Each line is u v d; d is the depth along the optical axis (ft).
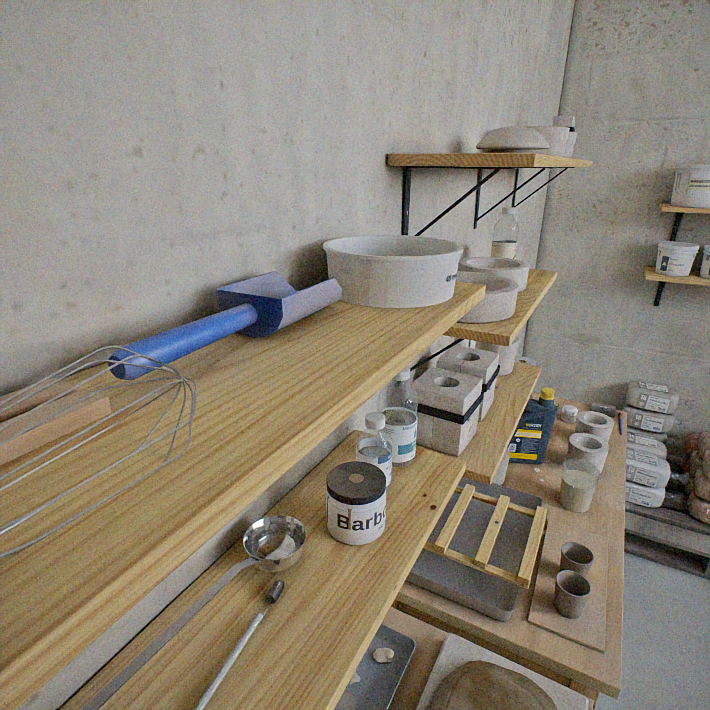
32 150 1.222
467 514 4.962
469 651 3.434
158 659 1.744
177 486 0.926
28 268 1.266
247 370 1.447
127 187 1.470
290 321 1.711
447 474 2.803
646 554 7.828
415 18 2.962
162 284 1.650
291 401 1.261
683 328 8.801
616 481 5.513
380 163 2.926
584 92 8.359
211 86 1.685
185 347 1.383
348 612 1.934
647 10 7.616
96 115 1.349
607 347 9.525
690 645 6.424
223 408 1.222
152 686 1.654
